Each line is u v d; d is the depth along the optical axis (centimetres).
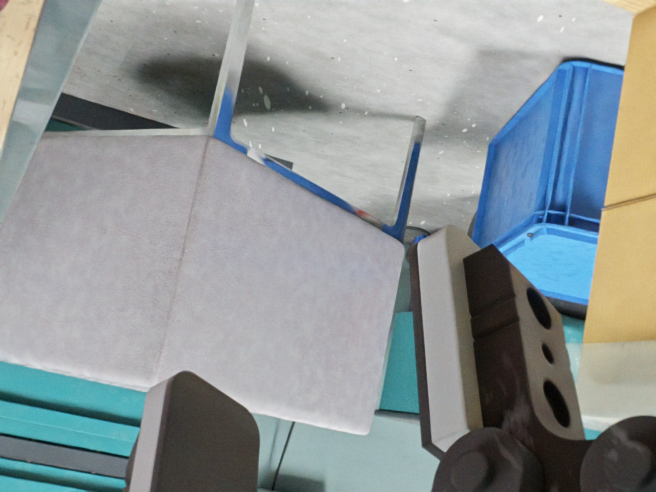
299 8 180.3
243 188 172.4
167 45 212.4
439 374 12.6
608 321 115.3
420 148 224.5
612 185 121.8
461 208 297.1
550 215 171.7
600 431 260.3
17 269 182.1
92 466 255.7
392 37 184.6
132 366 160.9
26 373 253.0
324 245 193.2
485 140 231.5
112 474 257.3
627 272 114.2
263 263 177.7
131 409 261.6
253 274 175.5
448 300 13.2
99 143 179.9
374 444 348.3
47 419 251.5
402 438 352.5
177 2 188.8
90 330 167.8
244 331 174.4
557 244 181.6
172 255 161.8
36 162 188.1
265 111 243.4
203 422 16.8
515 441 11.0
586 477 10.2
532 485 10.8
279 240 181.3
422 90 208.2
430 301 13.5
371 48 191.7
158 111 261.7
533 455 11.2
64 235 177.3
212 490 16.2
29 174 188.1
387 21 178.2
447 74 196.8
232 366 172.6
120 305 165.1
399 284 358.5
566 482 10.9
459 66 191.7
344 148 260.7
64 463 253.3
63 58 30.1
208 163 165.1
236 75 171.9
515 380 12.2
